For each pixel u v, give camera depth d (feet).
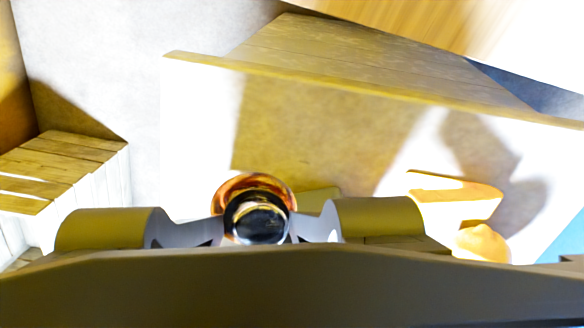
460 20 1.164
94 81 4.508
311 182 1.571
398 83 1.834
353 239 0.269
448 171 1.461
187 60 1.336
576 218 4.322
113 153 4.674
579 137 1.318
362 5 1.174
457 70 2.373
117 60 4.318
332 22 3.563
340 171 1.522
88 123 4.867
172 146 1.552
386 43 2.912
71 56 4.357
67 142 4.754
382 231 0.277
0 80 4.218
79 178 4.070
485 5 1.132
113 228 0.273
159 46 4.163
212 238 0.458
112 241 0.269
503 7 1.129
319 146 1.468
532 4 1.116
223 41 4.047
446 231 1.634
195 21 3.960
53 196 3.739
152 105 4.601
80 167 4.293
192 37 4.061
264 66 1.390
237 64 1.359
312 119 1.405
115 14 4.017
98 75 4.456
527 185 1.454
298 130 1.439
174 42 4.117
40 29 4.214
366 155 1.465
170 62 1.344
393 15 1.180
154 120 4.720
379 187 1.544
